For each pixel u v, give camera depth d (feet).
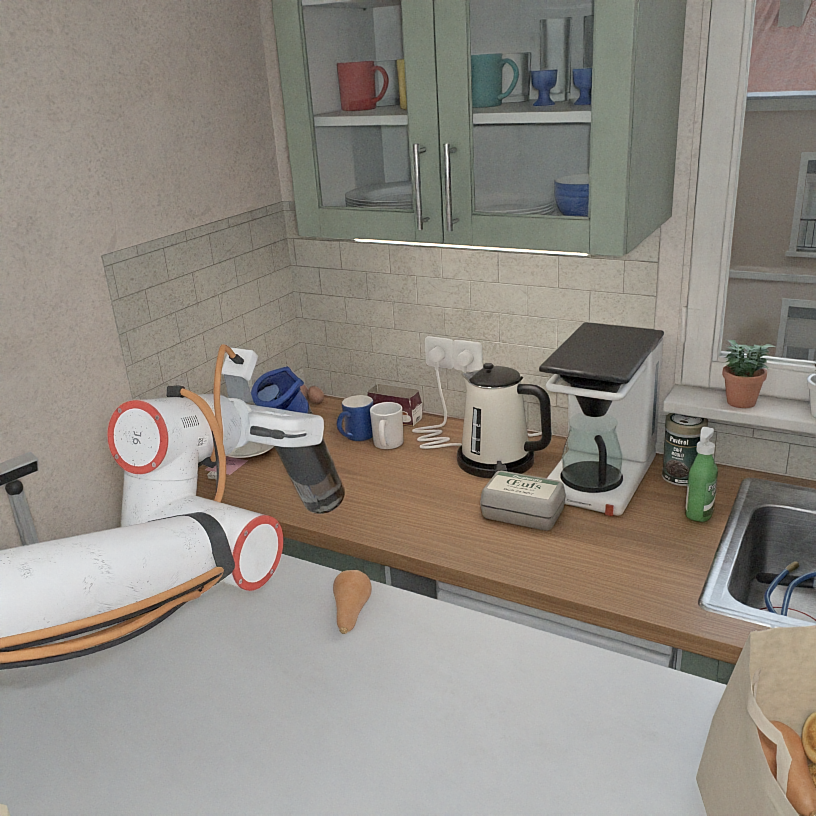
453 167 4.919
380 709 3.987
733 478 5.827
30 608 2.032
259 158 6.790
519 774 3.584
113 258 5.614
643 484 5.828
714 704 3.884
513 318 6.432
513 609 4.988
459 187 4.949
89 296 5.510
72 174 5.253
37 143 5.005
